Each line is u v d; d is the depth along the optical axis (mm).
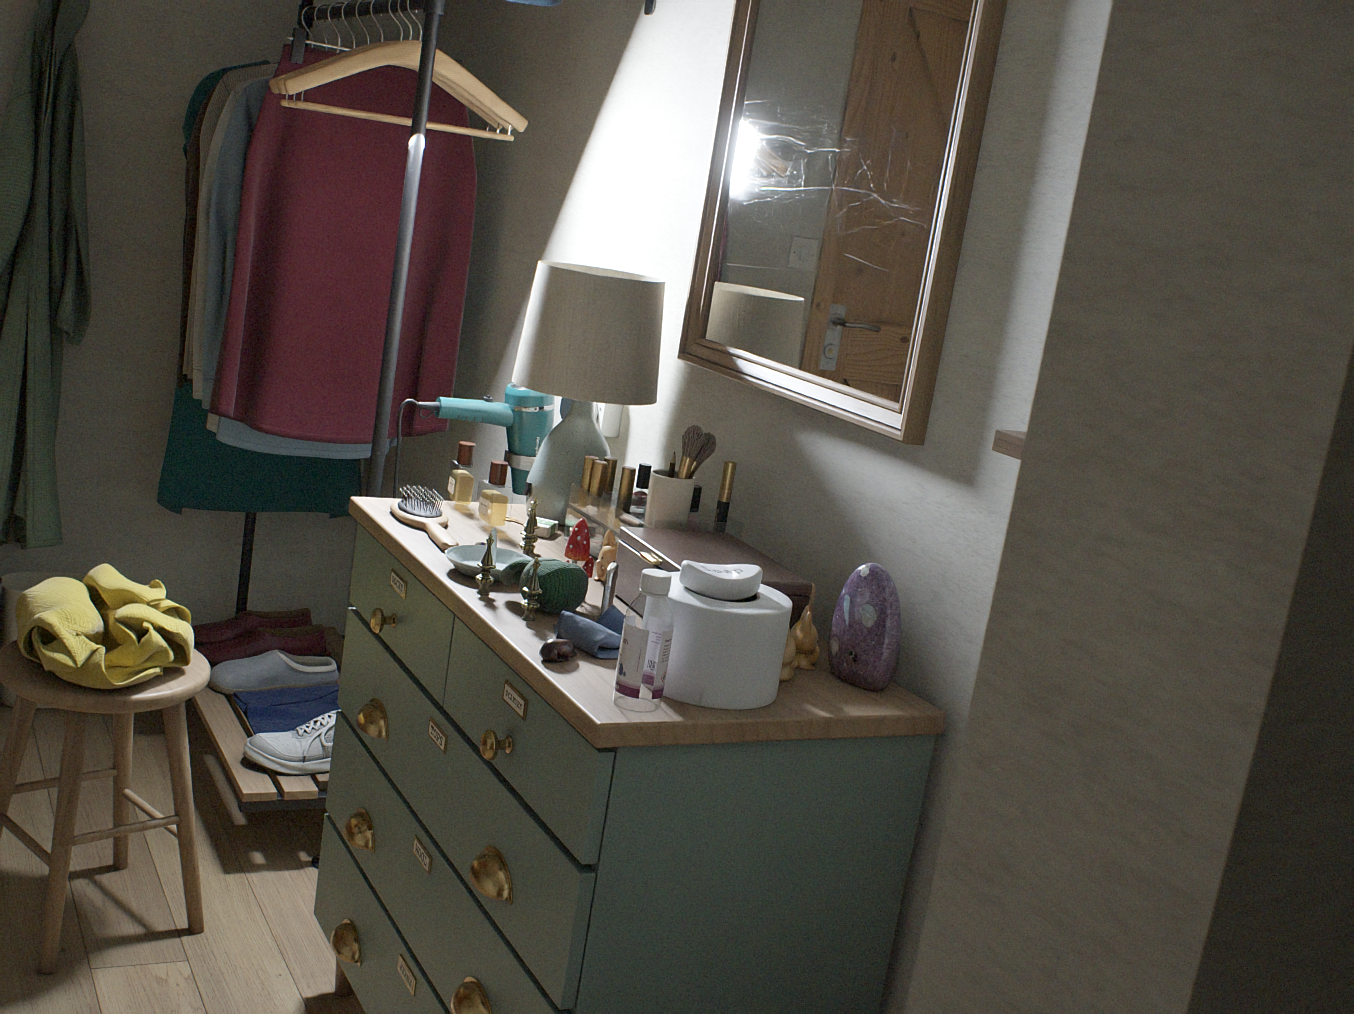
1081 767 482
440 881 1875
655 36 2428
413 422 2963
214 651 3267
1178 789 447
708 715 1548
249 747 2777
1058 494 498
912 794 1700
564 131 2729
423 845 1935
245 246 2729
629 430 2445
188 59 3292
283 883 2708
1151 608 460
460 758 1832
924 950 547
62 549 3429
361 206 2824
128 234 3327
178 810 2438
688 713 1545
